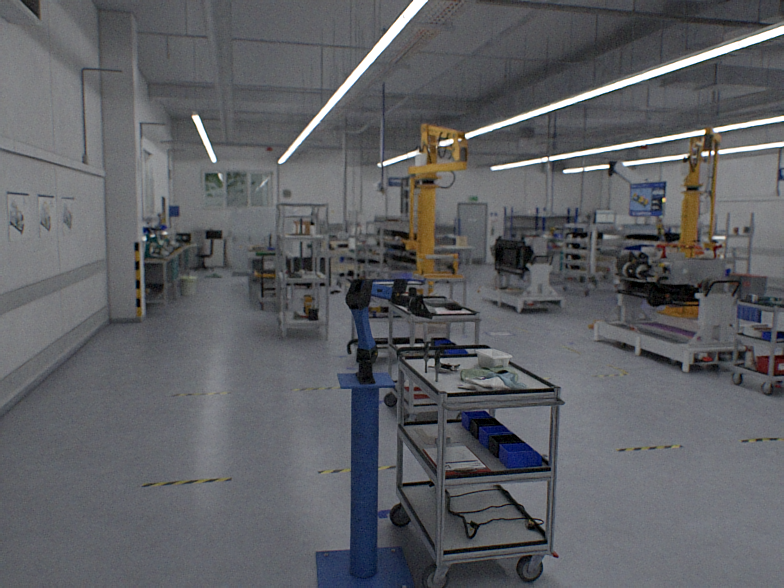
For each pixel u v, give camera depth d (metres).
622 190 22.326
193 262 19.727
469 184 22.519
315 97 15.644
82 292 8.268
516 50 11.433
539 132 22.423
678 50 8.571
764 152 16.309
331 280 16.506
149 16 9.739
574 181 23.368
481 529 3.122
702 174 18.139
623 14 6.397
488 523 3.184
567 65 12.507
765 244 16.318
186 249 15.581
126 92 9.636
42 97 6.665
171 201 19.776
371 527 3.016
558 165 23.162
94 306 8.949
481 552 2.918
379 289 2.984
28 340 6.113
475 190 22.592
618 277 8.736
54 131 7.090
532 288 11.546
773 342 6.213
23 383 5.955
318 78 14.015
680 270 7.528
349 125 21.318
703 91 14.862
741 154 17.052
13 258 5.735
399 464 3.564
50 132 6.936
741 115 10.382
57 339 7.095
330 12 9.427
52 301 6.923
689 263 7.545
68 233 7.603
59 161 7.069
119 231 9.838
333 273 16.497
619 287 8.878
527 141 14.000
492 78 13.774
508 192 22.866
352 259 13.739
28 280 6.138
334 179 21.480
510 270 12.255
